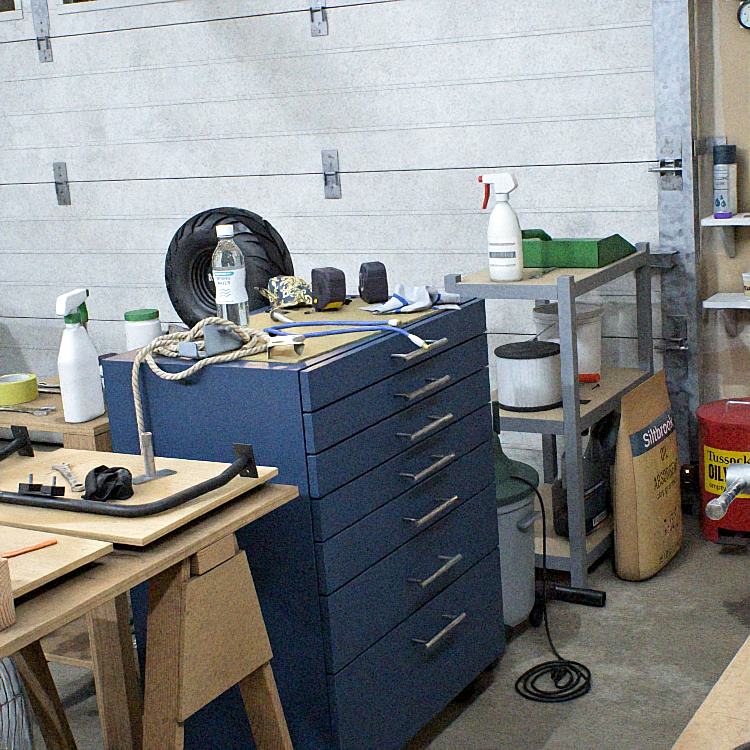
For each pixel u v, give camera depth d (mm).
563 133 4133
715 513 1304
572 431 3517
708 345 4110
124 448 2536
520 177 4238
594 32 4012
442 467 2734
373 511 2507
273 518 2394
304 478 2339
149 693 2019
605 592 3528
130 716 2860
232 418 2389
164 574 2004
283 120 4630
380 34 4369
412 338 2548
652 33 3926
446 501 2668
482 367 2872
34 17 5076
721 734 1012
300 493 2351
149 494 2132
